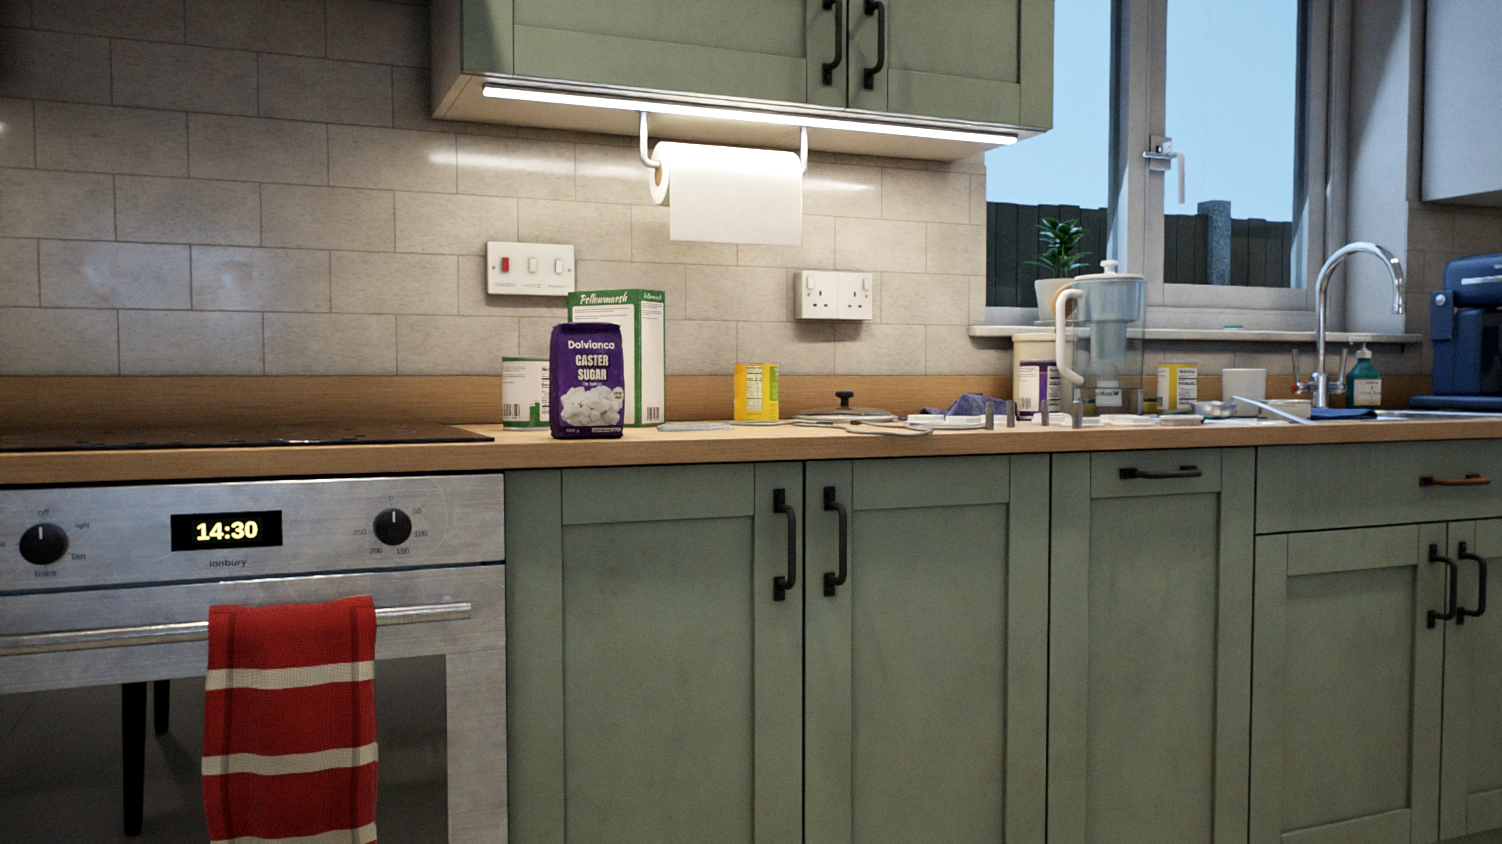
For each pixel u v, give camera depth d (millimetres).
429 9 1871
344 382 1838
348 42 1831
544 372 1683
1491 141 2622
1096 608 1740
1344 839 1957
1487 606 2082
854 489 1563
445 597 1322
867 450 1546
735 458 1472
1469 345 2553
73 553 1187
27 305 1678
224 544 1241
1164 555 1787
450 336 1912
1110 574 1748
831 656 1561
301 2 1802
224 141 1769
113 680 1206
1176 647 1804
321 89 1819
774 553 1521
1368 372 2609
